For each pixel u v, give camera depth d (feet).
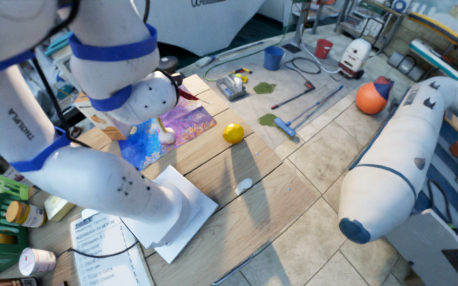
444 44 5.472
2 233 0.825
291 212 1.325
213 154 1.616
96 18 0.370
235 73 6.742
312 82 6.503
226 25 11.947
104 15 0.379
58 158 0.491
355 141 4.977
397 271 2.898
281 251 3.438
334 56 7.897
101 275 1.004
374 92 4.761
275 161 1.573
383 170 2.021
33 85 7.689
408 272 2.830
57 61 2.902
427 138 2.221
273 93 6.076
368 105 5.042
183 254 1.156
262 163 1.564
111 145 1.680
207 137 1.720
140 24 0.520
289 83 6.417
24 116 0.415
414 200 1.732
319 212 3.873
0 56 0.183
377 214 1.797
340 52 8.222
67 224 1.206
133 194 0.634
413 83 7.166
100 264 1.050
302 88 6.270
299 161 4.627
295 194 1.404
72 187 0.456
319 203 3.992
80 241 1.128
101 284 0.966
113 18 0.406
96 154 0.536
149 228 0.982
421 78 7.560
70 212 1.269
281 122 5.068
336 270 3.123
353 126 5.313
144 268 1.072
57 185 0.463
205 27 11.100
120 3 0.396
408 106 2.965
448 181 2.852
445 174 2.956
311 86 6.250
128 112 0.805
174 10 8.856
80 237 1.146
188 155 1.612
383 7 6.426
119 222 1.248
